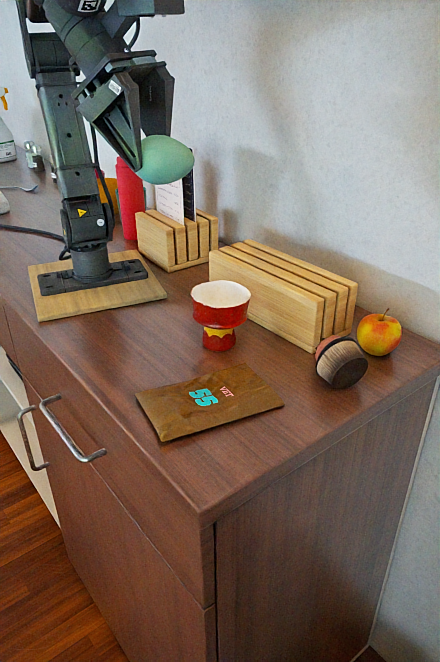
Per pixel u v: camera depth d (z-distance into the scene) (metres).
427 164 0.700
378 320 0.726
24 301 0.891
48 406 0.948
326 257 0.904
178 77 1.070
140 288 0.906
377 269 0.825
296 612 0.812
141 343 0.772
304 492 0.658
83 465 0.880
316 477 0.661
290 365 0.720
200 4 0.948
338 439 0.629
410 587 1.014
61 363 0.741
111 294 0.888
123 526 0.800
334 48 0.755
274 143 0.914
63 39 0.592
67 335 0.794
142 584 0.824
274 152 0.921
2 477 1.736
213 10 0.926
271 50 0.850
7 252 1.078
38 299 0.875
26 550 1.497
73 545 1.238
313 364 0.721
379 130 0.741
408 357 0.733
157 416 0.611
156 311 0.855
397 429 0.760
